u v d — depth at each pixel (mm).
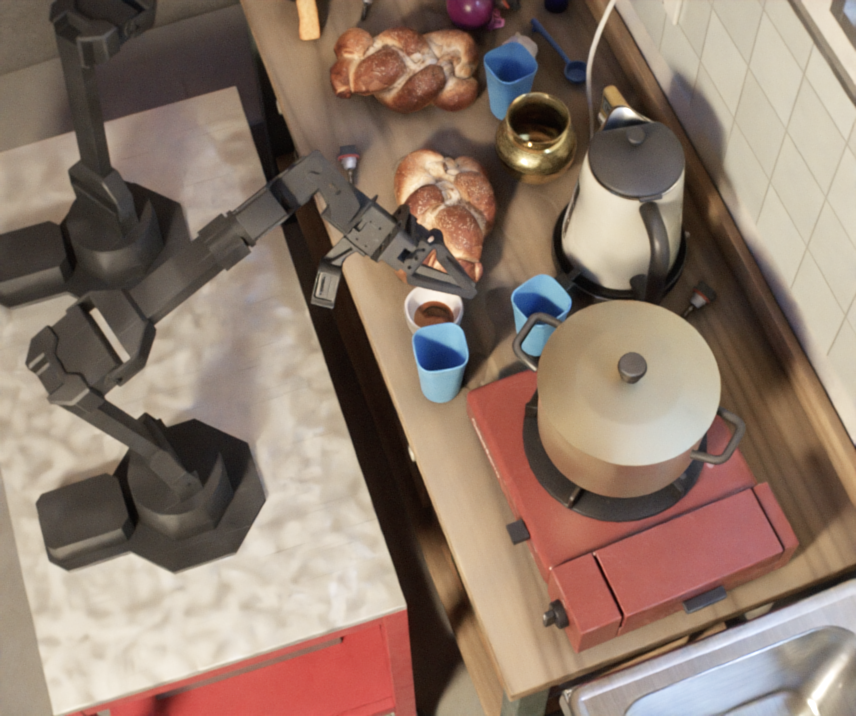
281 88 2019
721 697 1716
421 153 1899
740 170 1787
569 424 1551
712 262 1894
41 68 2800
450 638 2481
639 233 1736
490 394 1725
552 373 1579
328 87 2021
